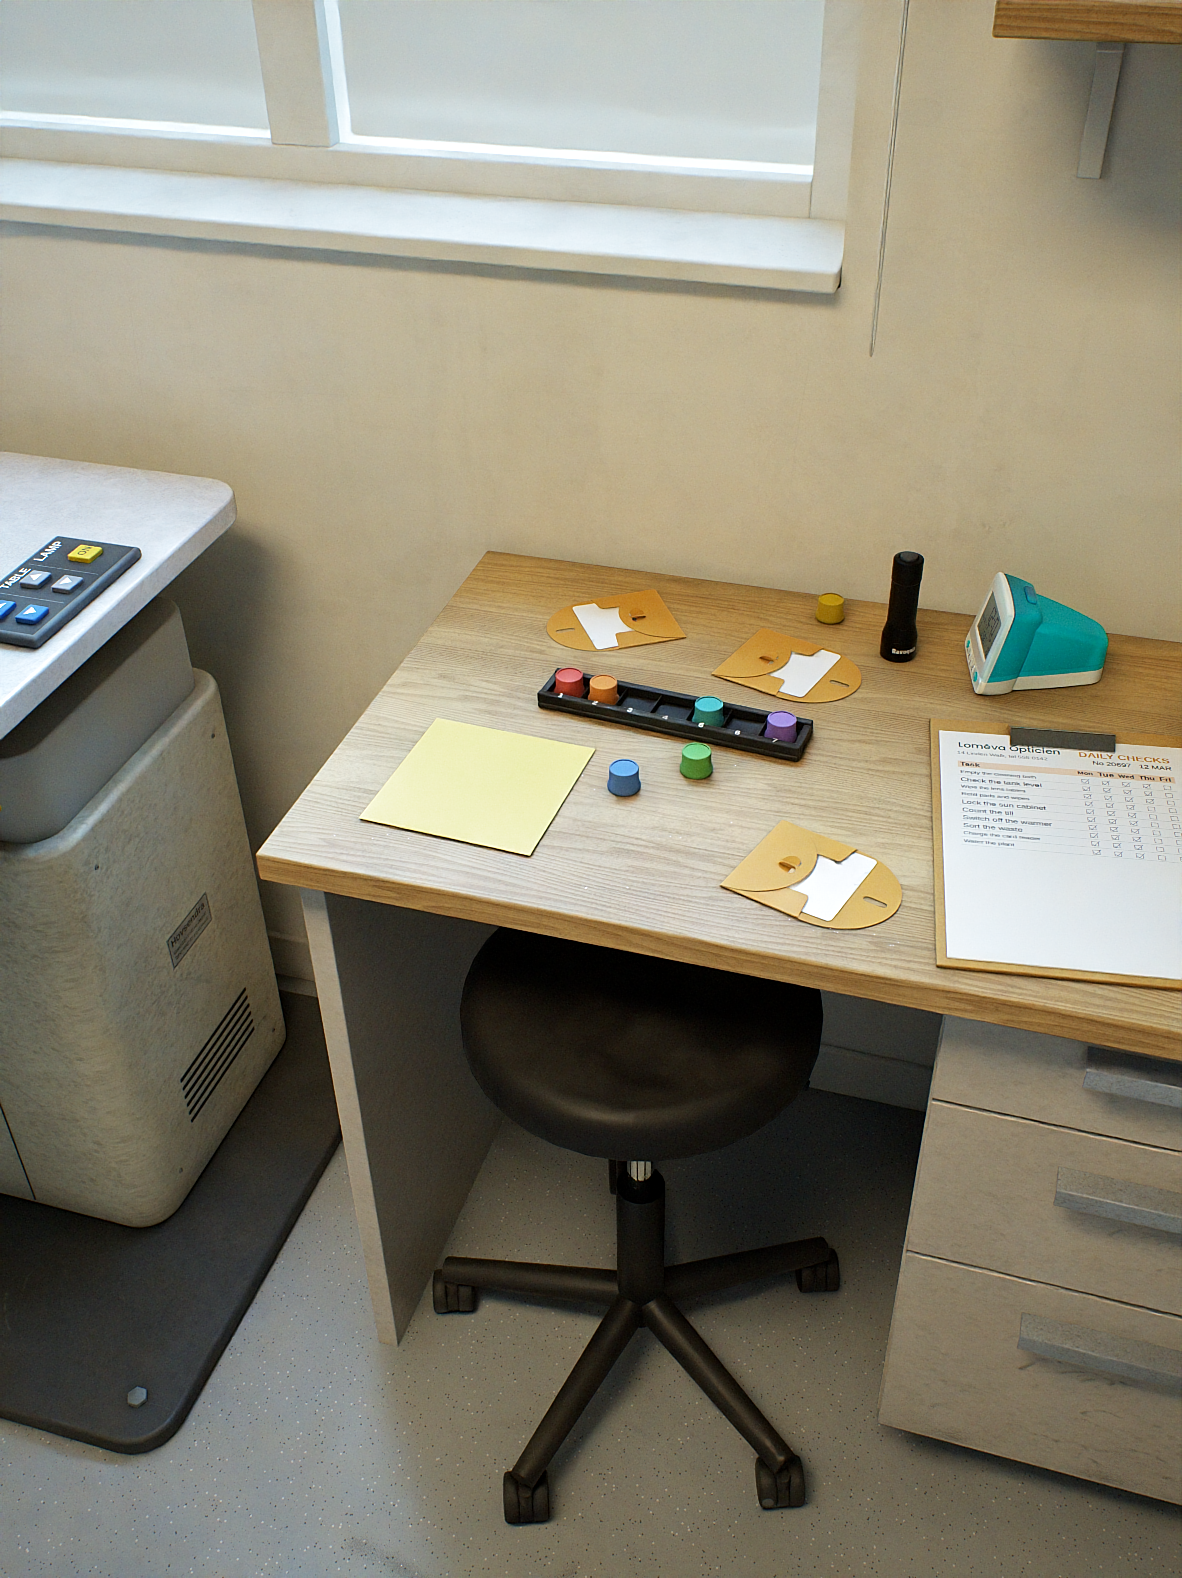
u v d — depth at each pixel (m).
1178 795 1.277
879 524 1.519
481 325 1.520
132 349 1.658
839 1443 1.611
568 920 1.179
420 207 1.539
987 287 1.355
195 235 1.531
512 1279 1.676
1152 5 1.016
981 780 1.298
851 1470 1.587
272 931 2.155
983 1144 1.254
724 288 1.425
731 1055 1.299
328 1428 1.633
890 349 1.413
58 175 1.649
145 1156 1.742
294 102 1.581
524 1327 1.727
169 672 1.640
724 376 1.476
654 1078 1.279
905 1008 1.888
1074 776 1.300
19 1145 1.771
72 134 1.674
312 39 1.537
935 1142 1.269
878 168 1.324
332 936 1.336
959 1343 1.416
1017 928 1.148
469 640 1.504
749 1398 1.563
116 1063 1.648
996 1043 1.185
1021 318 1.362
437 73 1.543
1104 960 1.119
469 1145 1.845
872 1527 1.539
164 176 1.641
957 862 1.211
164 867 1.659
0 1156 1.798
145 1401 1.630
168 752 1.627
